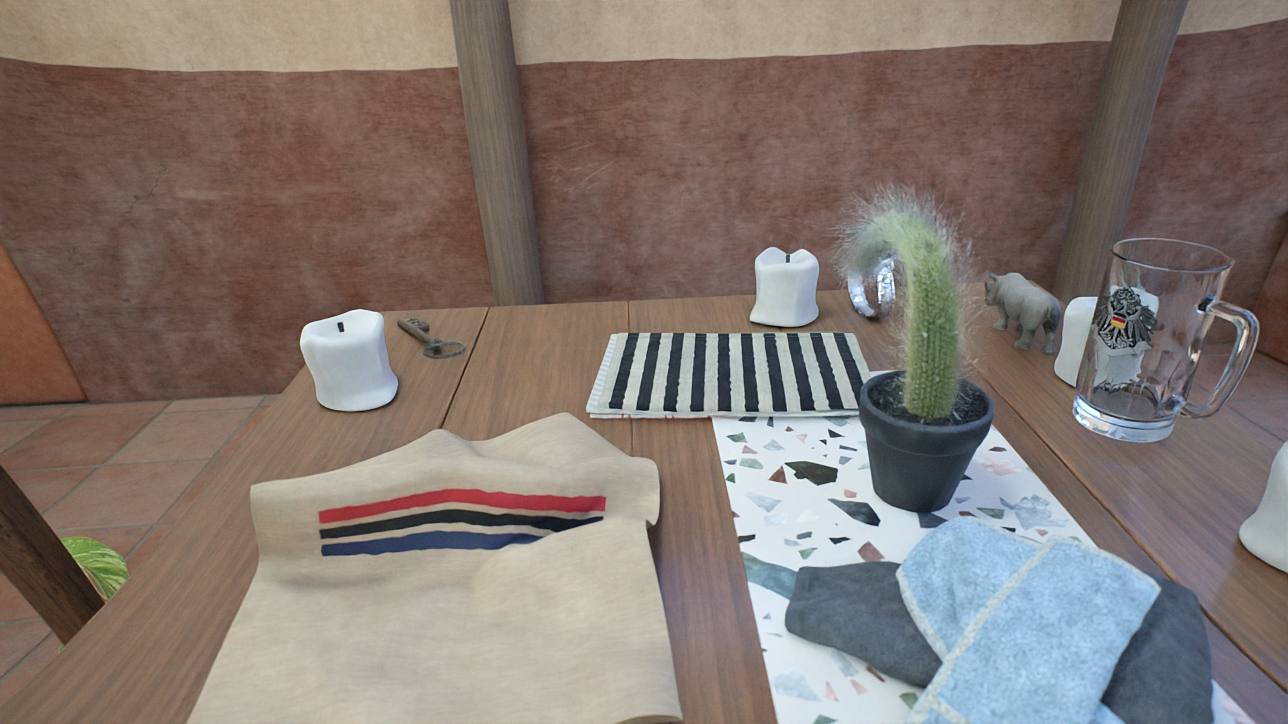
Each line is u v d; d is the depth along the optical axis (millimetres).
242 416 2243
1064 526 528
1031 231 2276
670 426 665
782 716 398
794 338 793
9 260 2130
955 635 415
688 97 2033
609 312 904
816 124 2088
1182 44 2057
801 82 2035
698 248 2230
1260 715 399
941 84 2061
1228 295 2420
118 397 2334
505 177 1898
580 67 1982
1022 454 613
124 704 422
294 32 1902
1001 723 361
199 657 448
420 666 426
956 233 2263
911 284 501
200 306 2216
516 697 409
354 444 653
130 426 2209
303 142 2024
